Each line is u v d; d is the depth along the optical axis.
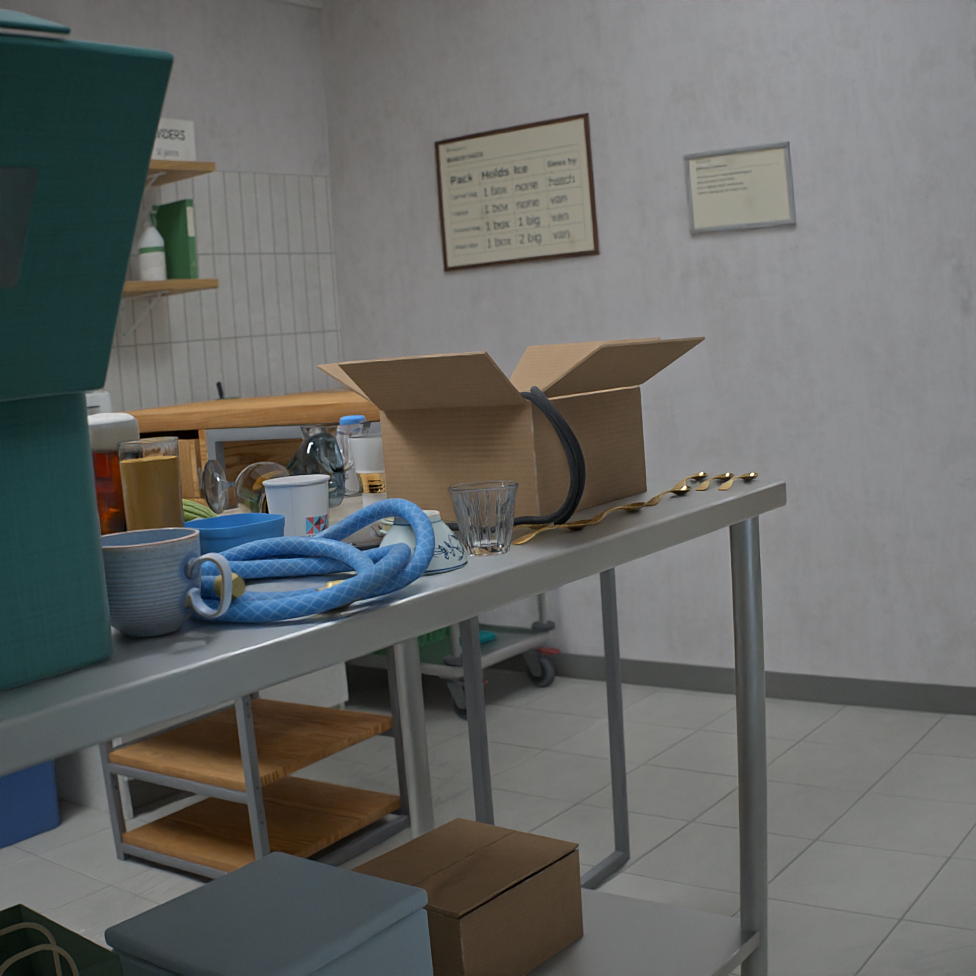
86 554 0.895
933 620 3.319
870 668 3.450
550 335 3.933
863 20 3.174
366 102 4.238
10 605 0.841
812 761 3.073
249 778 2.454
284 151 4.204
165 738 2.802
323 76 4.338
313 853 2.630
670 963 1.667
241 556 1.224
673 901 2.365
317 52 4.311
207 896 1.500
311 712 2.950
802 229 3.386
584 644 4.023
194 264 3.646
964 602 3.259
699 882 2.440
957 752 3.008
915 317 3.232
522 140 3.877
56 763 3.166
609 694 2.532
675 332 3.673
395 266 4.263
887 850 2.483
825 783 2.911
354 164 4.308
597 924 1.812
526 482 1.462
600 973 1.658
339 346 4.446
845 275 3.333
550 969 1.683
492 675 4.181
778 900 2.320
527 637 4.008
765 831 1.722
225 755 2.655
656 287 3.687
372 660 3.815
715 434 3.644
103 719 0.824
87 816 3.037
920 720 3.292
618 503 1.574
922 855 2.434
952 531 3.254
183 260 3.648
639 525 1.383
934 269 3.179
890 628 3.399
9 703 0.806
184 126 3.557
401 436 1.557
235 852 2.601
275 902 1.476
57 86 0.740
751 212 3.461
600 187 3.748
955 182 3.104
